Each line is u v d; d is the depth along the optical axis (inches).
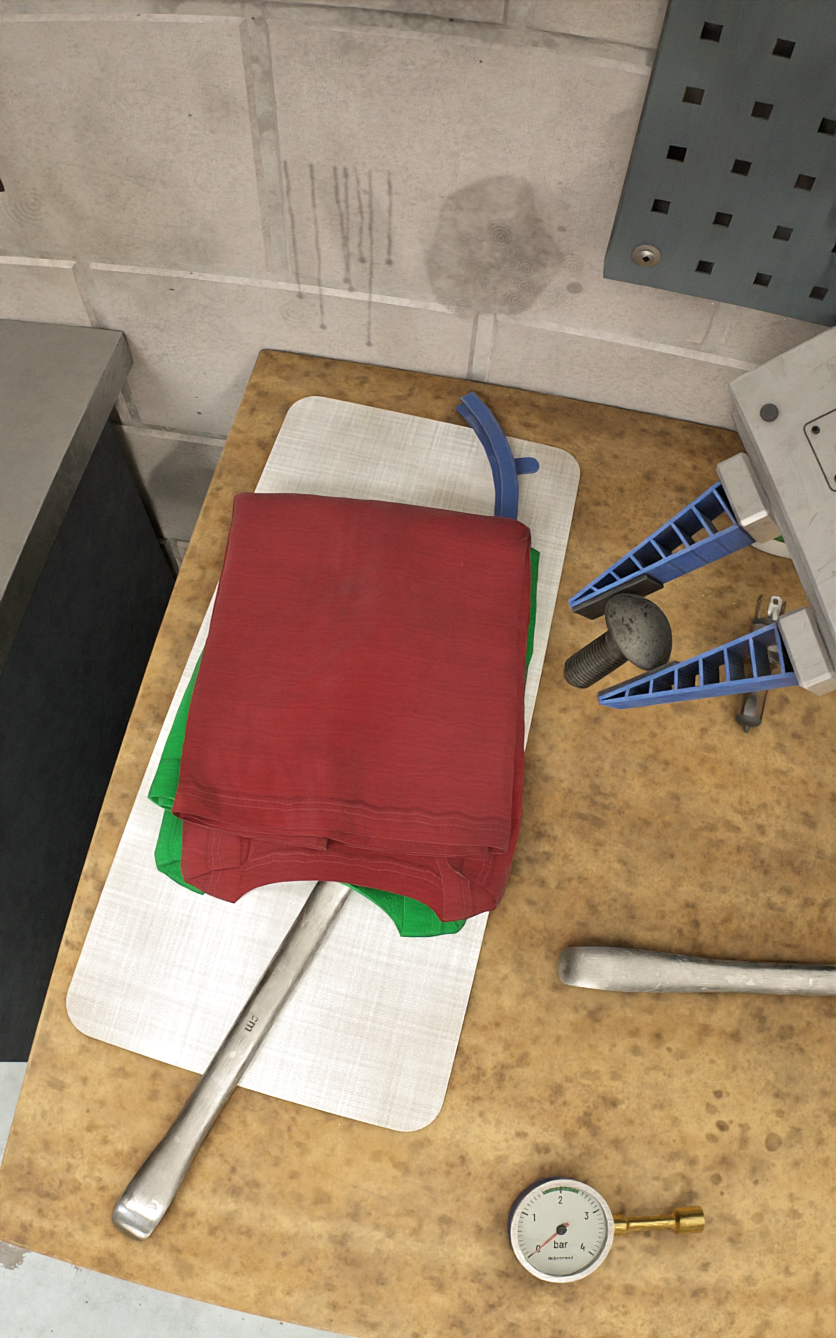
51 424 26.15
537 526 24.60
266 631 21.90
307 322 26.29
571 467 25.50
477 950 19.75
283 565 22.63
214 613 22.06
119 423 33.12
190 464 34.39
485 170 20.28
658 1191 17.53
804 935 19.97
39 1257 44.29
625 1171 17.73
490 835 19.70
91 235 24.34
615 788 21.54
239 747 20.61
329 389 26.76
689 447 26.08
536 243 21.99
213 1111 17.89
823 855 20.81
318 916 19.73
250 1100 18.35
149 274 25.50
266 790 20.28
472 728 20.88
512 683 21.36
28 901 31.13
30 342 27.65
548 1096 18.46
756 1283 16.57
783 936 19.96
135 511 35.33
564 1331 16.25
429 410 26.45
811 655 10.65
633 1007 19.30
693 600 23.82
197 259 24.61
